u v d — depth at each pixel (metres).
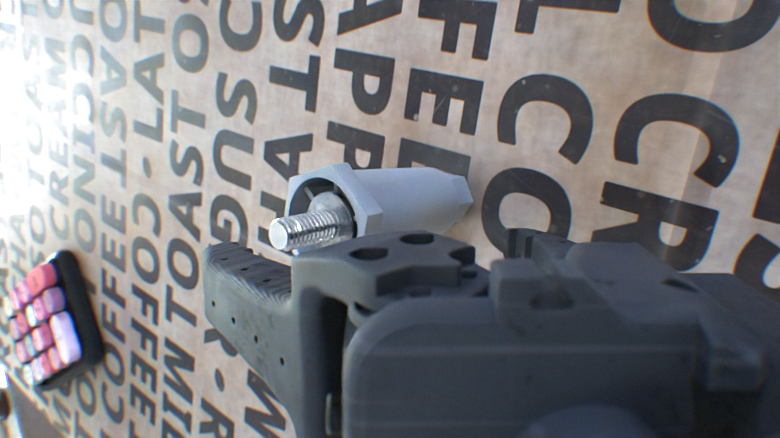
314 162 0.272
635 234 0.185
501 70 0.207
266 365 0.110
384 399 0.071
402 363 0.070
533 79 0.200
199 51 0.315
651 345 0.069
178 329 0.369
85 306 0.435
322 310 0.095
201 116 0.322
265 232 0.301
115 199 0.397
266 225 0.300
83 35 0.393
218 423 0.354
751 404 0.072
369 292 0.079
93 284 0.436
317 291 0.092
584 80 0.189
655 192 0.180
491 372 0.070
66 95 0.421
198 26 0.313
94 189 0.414
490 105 0.211
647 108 0.178
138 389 0.414
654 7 0.173
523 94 0.203
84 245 0.436
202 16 0.309
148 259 0.380
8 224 0.527
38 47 0.438
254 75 0.290
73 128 0.421
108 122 0.388
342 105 0.256
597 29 0.184
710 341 0.066
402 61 0.233
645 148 0.180
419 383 0.070
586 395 0.071
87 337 0.430
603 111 0.186
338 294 0.085
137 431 0.423
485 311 0.069
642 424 0.070
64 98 0.423
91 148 0.408
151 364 0.397
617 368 0.070
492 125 0.212
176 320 0.369
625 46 0.180
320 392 0.099
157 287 0.378
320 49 0.260
